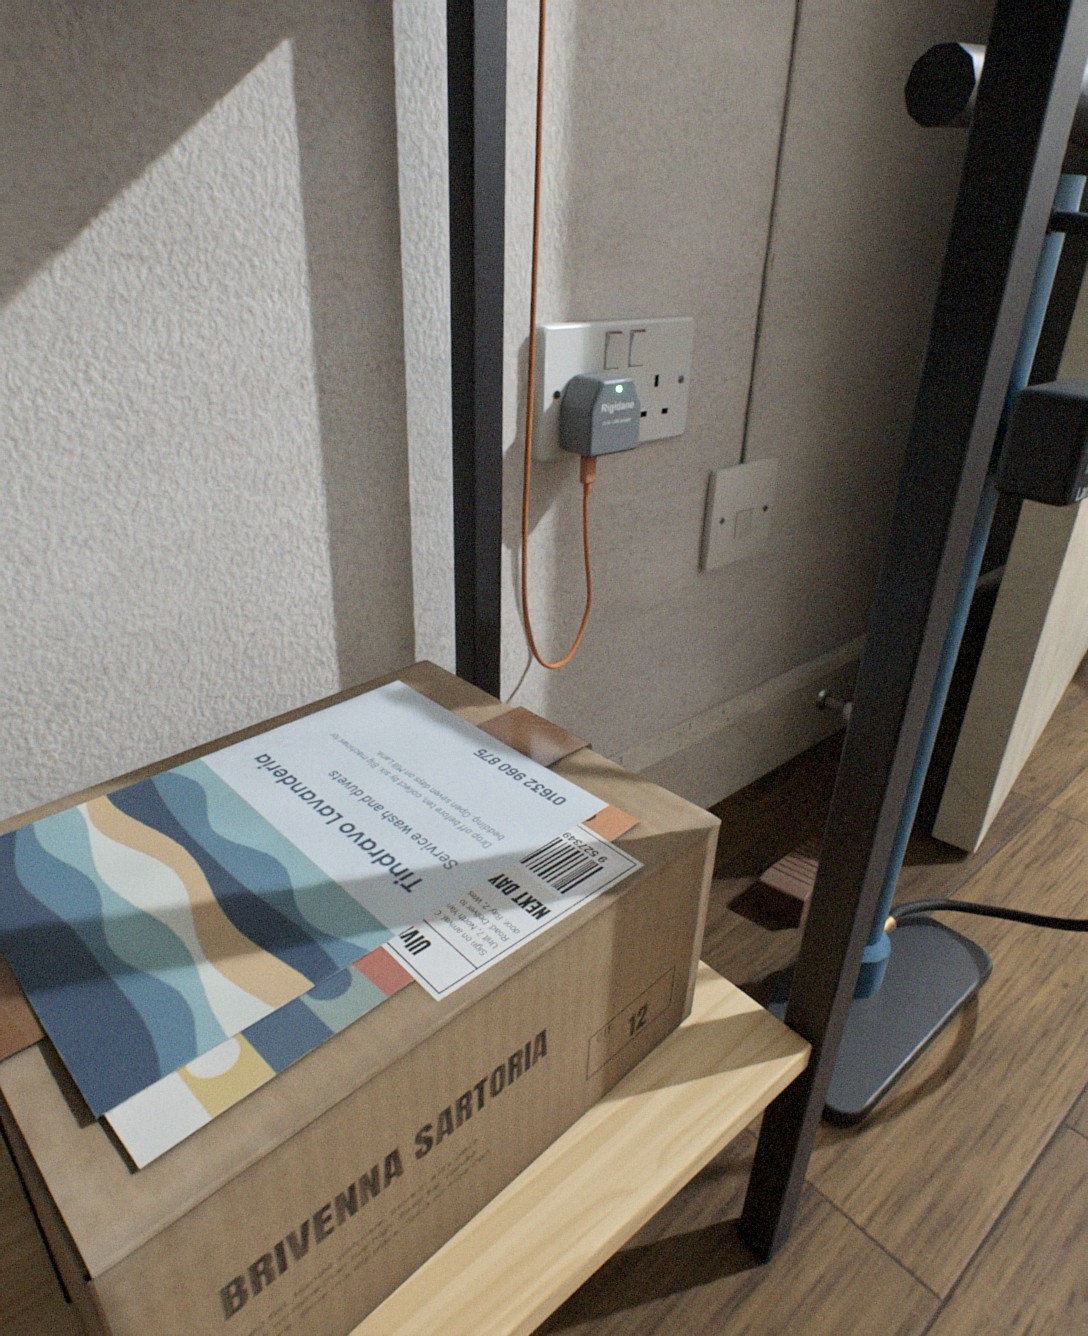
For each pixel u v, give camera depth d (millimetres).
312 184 419
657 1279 473
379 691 450
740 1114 375
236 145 391
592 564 650
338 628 520
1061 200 412
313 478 475
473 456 488
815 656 938
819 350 747
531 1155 345
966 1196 519
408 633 557
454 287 460
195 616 458
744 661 843
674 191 575
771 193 638
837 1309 462
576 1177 346
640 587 697
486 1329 297
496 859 335
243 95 386
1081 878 783
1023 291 270
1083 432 411
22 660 408
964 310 271
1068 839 834
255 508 459
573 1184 344
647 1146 359
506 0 405
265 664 496
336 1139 252
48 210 353
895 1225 502
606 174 533
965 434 281
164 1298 222
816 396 768
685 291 614
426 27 429
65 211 357
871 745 340
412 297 476
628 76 518
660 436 636
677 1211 507
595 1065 360
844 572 916
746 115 593
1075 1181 529
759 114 601
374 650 544
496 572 529
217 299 409
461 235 444
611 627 690
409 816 358
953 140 772
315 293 439
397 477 511
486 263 449
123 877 319
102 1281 205
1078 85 248
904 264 788
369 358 472
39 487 387
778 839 823
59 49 337
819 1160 537
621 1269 477
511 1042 305
